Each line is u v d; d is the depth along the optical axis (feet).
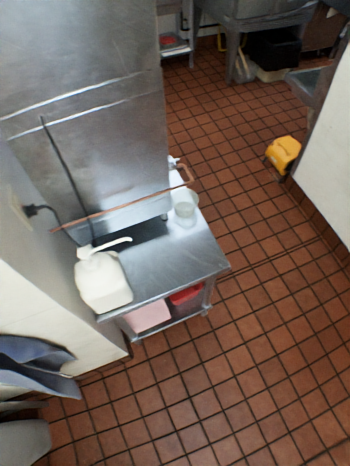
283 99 9.993
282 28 10.387
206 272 3.740
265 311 6.314
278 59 9.443
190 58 10.707
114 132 2.511
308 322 6.156
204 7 9.281
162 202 3.643
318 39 10.436
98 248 2.677
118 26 1.786
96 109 2.263
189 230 4.066
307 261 6.872
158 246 3.954
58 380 3.374
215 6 8.651
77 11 1.613
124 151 2.729
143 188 3.275
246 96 10.097
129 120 2.472
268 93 10.176
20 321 2.475
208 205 7.792
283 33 9.684
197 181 8.216
